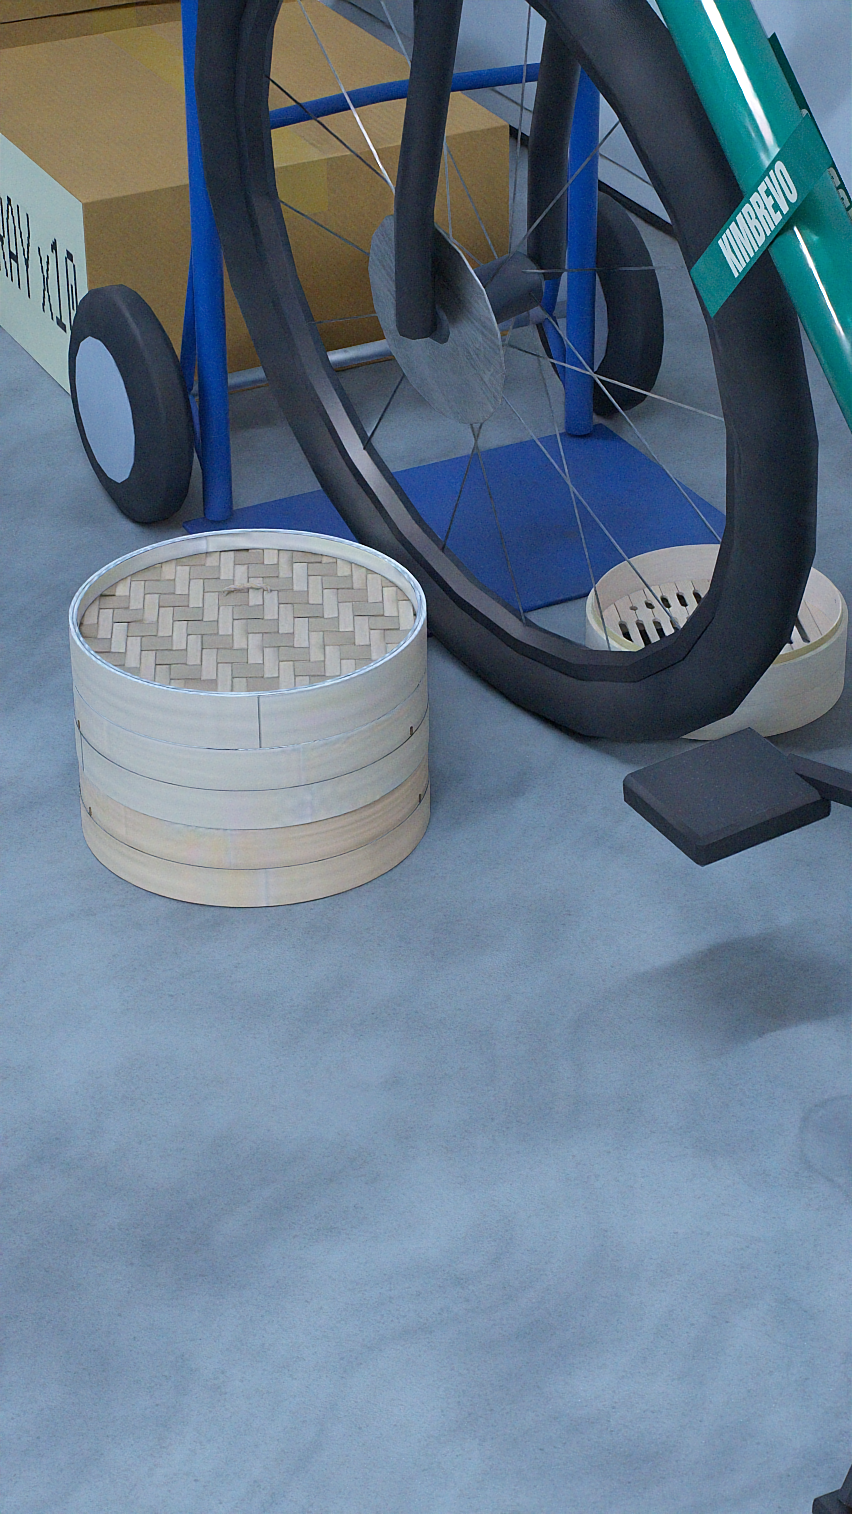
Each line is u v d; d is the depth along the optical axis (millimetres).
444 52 2156
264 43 2468
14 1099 2125
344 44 3258
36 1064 2157
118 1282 1968
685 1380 1888
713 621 2262
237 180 2569
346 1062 2156
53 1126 2100
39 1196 2039
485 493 2856
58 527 2826
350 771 2286
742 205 1945
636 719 2391
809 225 1916
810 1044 2168
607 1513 1797
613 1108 2110
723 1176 2049
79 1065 2156
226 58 2490
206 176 2586
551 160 2316
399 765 2322
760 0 3110
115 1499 1810
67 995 2225
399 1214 2020
